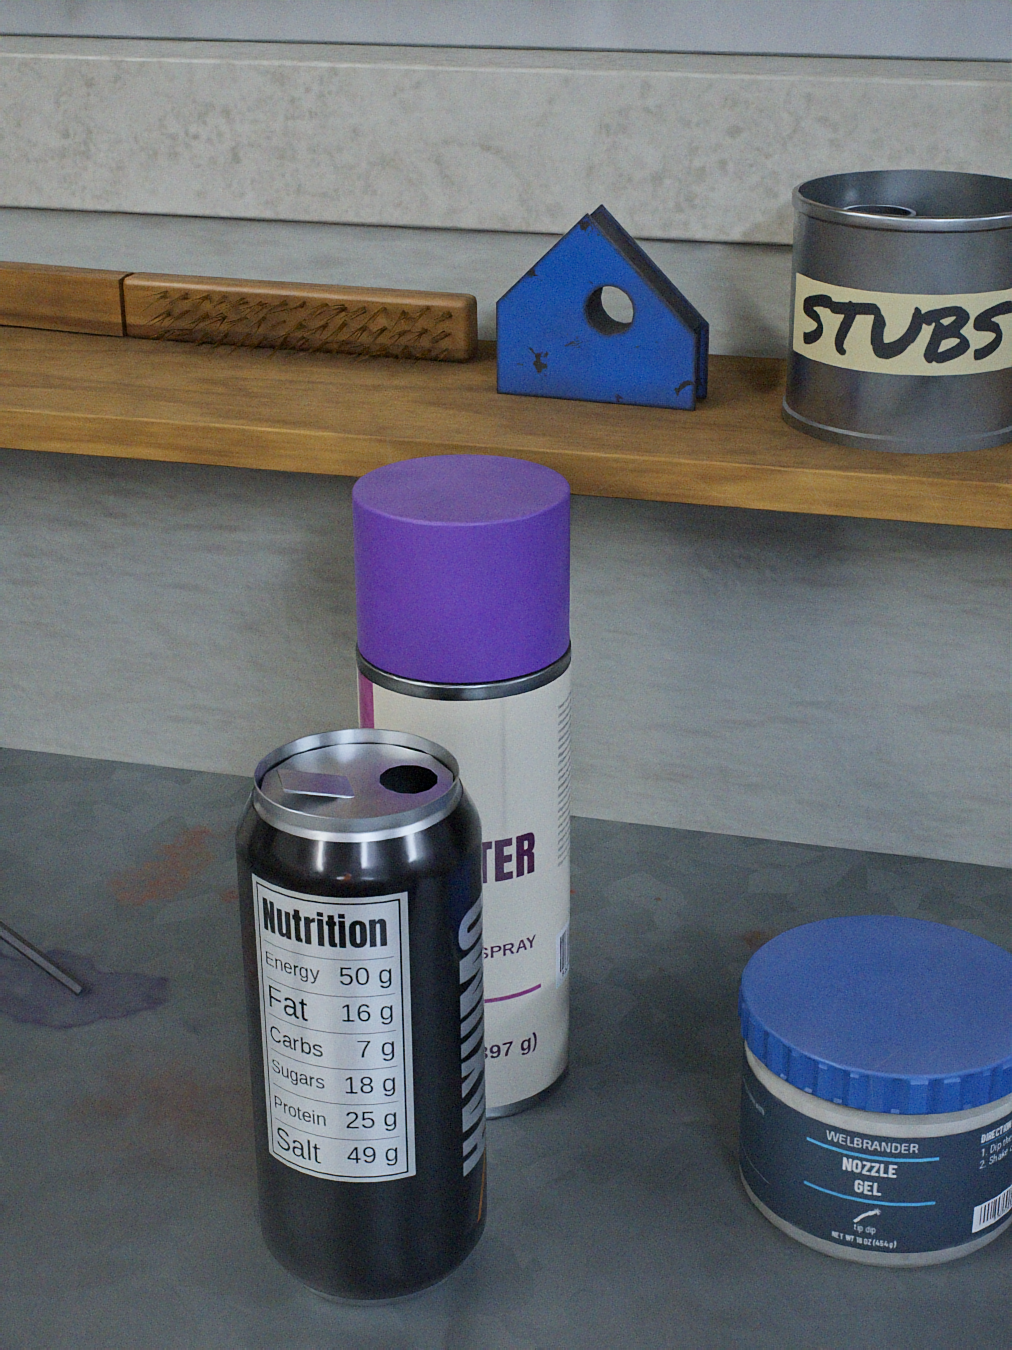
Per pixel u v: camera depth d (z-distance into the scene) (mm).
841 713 833
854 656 822
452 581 609
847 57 777
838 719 834
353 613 875
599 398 728
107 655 915
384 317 778
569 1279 611
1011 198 701
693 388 715
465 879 556
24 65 814
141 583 897
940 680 816
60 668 925
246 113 797
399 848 541
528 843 649
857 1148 597
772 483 664
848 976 631
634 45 795
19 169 831
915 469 658
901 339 660
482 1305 601
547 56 790
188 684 910
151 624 903
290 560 873
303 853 541
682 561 826
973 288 654
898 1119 592
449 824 551
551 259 715
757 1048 613
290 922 547
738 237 765
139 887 826
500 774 635
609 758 868
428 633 617
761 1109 620
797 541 810
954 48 765
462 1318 596
